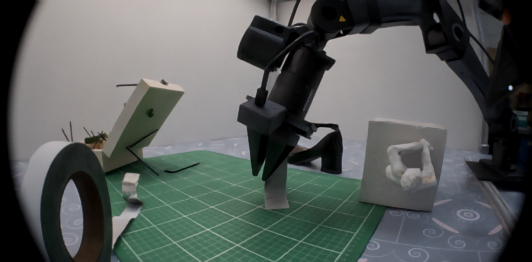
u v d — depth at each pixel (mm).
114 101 668
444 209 291
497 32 1329
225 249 226
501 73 164
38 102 434
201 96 978
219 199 368
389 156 283
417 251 200
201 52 955
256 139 337
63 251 90
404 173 245
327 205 352
